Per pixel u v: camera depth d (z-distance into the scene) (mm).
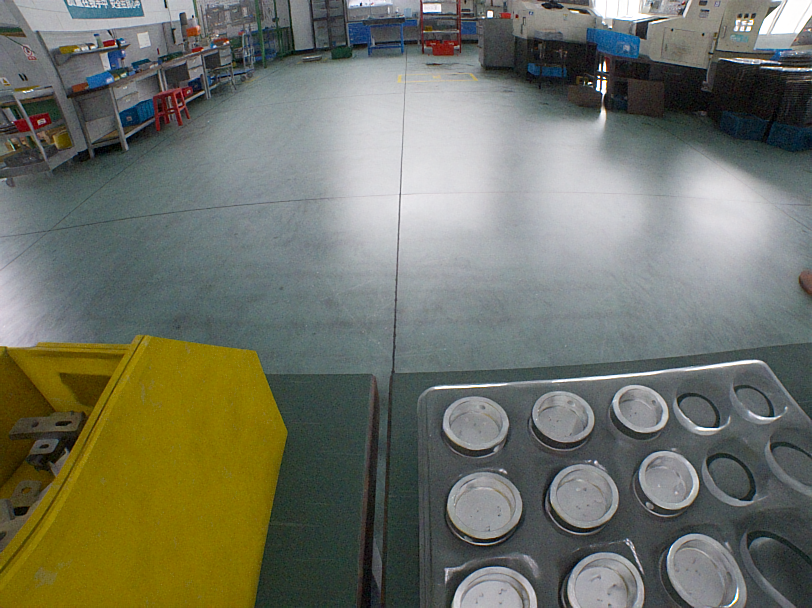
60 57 3383
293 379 308
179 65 5210
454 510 208
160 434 128
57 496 77
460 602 168
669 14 3972
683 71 4126
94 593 84
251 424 211
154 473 121
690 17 3714
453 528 206
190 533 136
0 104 4700
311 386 302
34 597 71
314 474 245
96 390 250
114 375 110
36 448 215
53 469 200
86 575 83
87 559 84
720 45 4777
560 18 4893
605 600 168
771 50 4870
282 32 9613
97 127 4188
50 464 202
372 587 442
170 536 123
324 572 196
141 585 101
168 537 121
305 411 284
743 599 151
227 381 187
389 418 282
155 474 121
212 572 146
